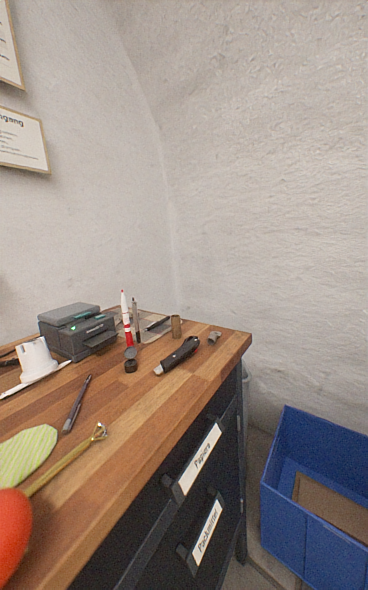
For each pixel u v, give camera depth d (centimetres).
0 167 62.9
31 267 70.6
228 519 56.6
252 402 117.2
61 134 76.1
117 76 93.9
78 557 19.2
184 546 39.0
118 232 97.6
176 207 123.0
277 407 108.2
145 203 110.3
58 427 31.7
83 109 82.1
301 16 64.2
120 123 95.8
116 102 93.6
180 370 43.1
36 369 42.0
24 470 25.0
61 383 42.1
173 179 118.2
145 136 108.2
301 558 63.9
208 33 77.0
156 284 120.4
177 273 132.2
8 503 17.7
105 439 29.1
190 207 116.7
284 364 101.3
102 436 29.6
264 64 74.6
